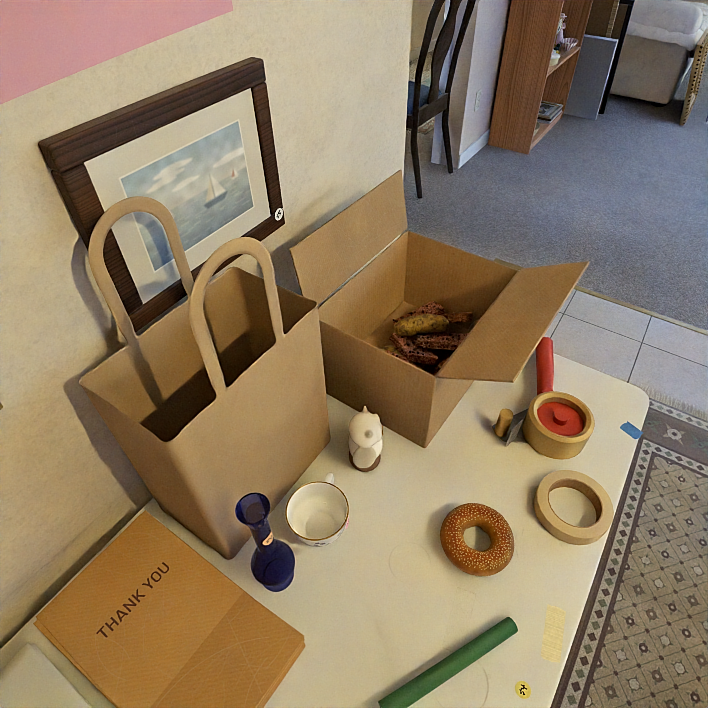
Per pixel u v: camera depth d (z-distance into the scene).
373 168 0.986
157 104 0.514
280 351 0.584
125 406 0.606
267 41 0.632
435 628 0.628
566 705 1.158
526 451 0.809
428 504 0.747
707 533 1.443
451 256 0.918
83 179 0.479
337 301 0.831
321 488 0.717
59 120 0.459
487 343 0.695
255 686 0.562
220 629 0.604
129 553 0.673
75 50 0.445
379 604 0.649
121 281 0.565
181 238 0.620
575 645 1.248
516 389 0.900
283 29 0.646
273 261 0.831
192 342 0.664
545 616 0.634
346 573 0.678
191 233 0.630
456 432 0.837
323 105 0.778
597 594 1.334
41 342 0.534
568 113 3.703
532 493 0.756
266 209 0.735
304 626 0.632
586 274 2.332
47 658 0.607
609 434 0.828
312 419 0.735
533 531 0.714
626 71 3.730
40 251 0.494
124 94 0.502
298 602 0.653
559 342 2.020
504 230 2.603
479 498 0.752
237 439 0.580
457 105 2.855
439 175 3.043
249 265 0.782
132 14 0.475
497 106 3.151
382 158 1.000
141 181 0.540
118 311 0.542
